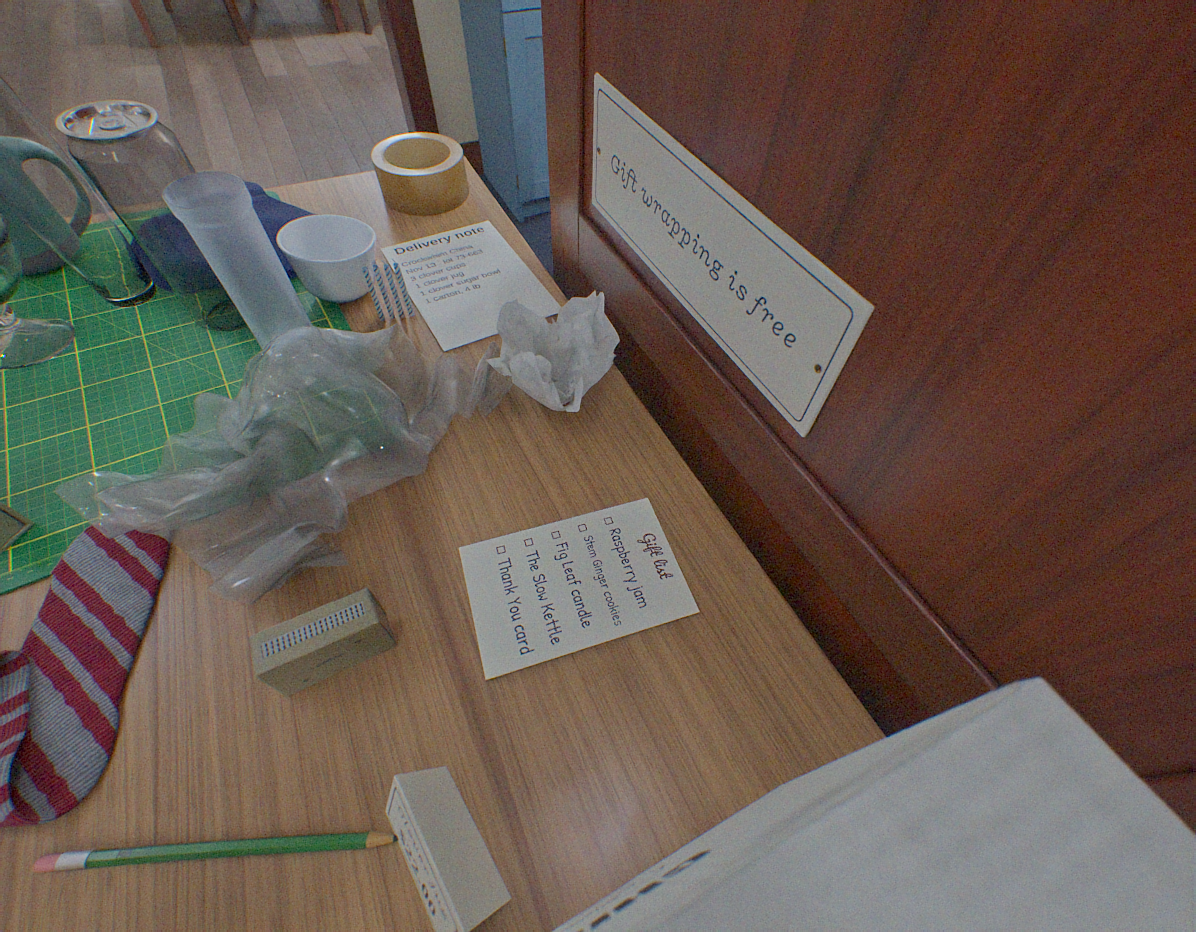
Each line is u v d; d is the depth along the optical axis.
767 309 0.338
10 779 0.325
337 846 0.307
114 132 0.421
